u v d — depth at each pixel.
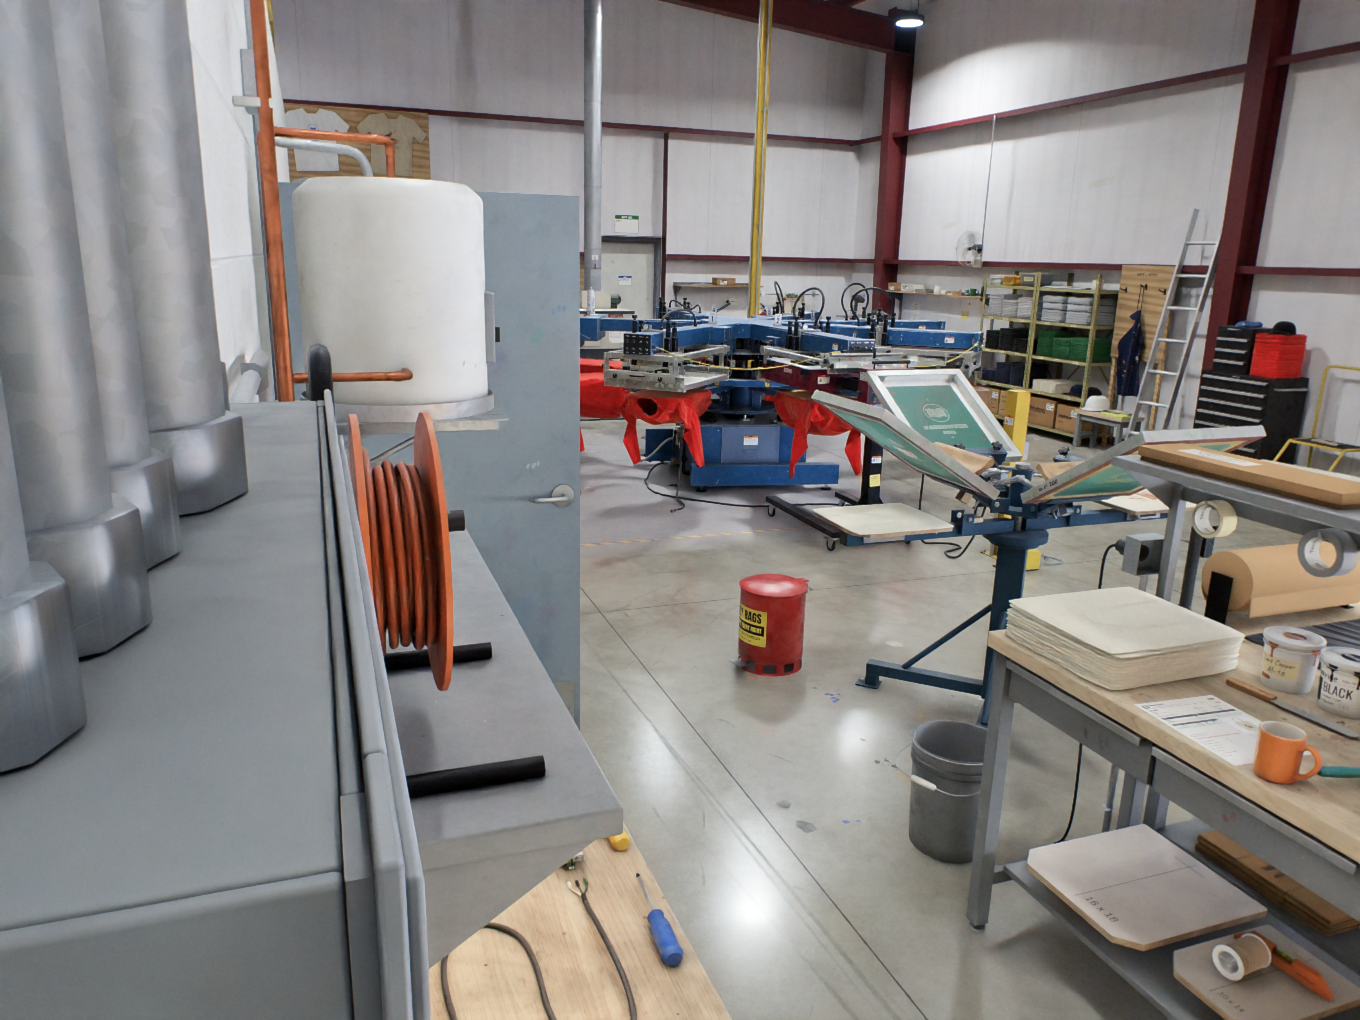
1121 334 9.973
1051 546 6.625
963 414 4.469
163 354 0.235
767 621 4.385
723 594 5.519
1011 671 2.565
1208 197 9.157
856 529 3.556
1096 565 6.227
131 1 0.217
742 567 6.010
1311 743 2.020
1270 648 2.270
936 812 3.069
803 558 6.222
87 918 0.098
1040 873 2.583
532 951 1.351
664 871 3.018
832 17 12.915
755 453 8.006
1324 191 8.112
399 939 0.103
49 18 0.147
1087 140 10.520
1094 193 10.476
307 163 12.073
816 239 14.918
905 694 4.298
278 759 0.129
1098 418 9.858
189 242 0.238
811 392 7.188
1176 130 9.443
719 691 4.282
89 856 0.108
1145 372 9.408
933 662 4.650
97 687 0.149
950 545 6.589
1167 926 2.387
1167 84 9.268
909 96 13.495
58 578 0.131
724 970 2.605
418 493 0.812
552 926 1.414
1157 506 4.016
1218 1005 2.134
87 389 0.158
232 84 1.487
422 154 12.510
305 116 11.940
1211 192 9.123
